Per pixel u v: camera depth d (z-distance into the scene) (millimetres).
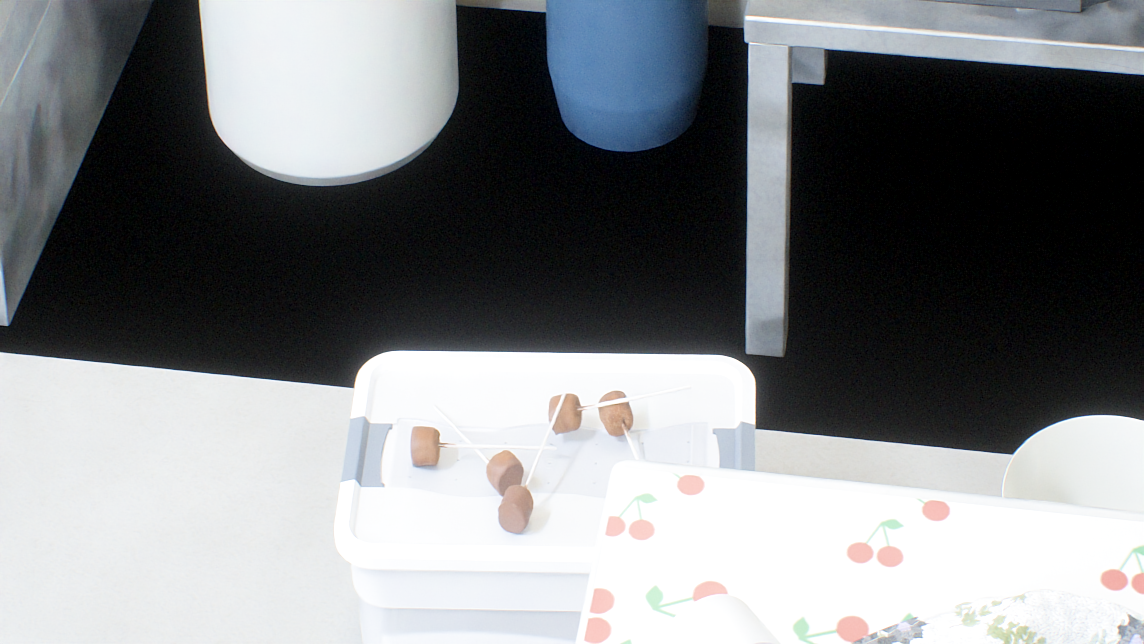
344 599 3517
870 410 3737
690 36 4097
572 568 3159
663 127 4139
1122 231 3988
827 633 2123
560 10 4088
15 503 3655
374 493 3249
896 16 3584
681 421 3323
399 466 3284
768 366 3805
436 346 3853
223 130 4145
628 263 3968
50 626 3497
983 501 2222
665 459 3282
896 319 3867
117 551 3588
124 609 3514
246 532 3606
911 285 3917
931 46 3567
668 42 4070
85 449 3725
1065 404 3735
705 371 3381
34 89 3949
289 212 4070
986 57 3561
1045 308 3875
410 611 3499
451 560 3163
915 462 3664
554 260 3977
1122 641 2073
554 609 3197
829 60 4299
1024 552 2178
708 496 2231
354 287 3946
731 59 4307
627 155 4144
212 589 3535
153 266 3991
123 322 3906
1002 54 3556
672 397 3353
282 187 4112
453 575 3182
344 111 4043
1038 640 2074
